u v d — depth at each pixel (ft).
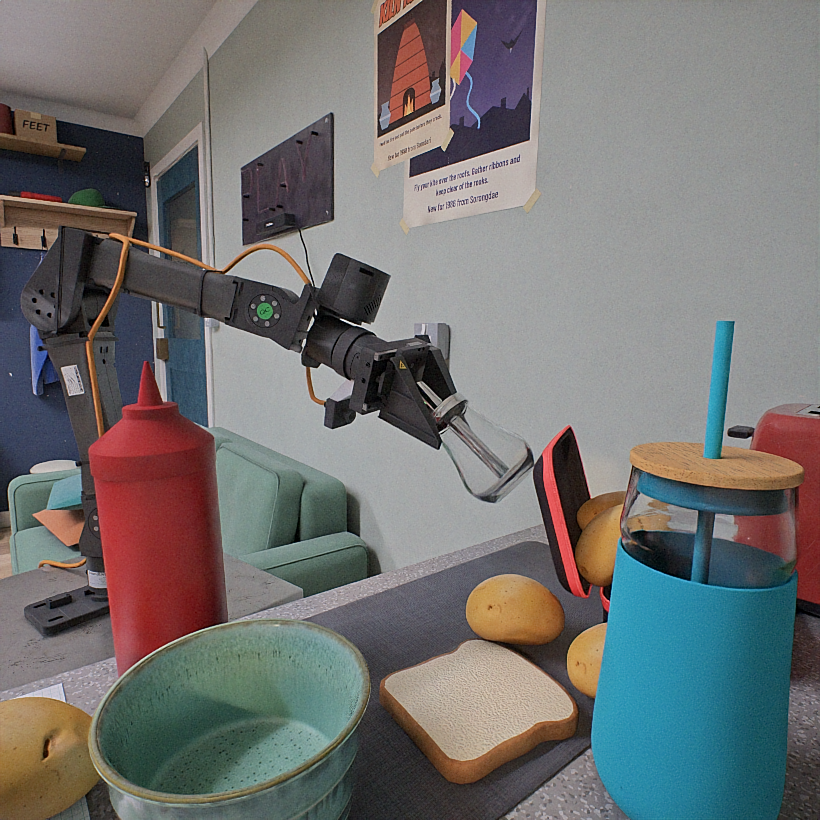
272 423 6.905
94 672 1.368
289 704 1.145
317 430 5.949
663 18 2.689
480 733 1.118
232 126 7.204
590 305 3.146
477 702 1.212
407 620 1.633
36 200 9.515
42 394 10.483
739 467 0.851
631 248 2.920
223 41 7.230
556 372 3.373
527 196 3.440
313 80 5.440
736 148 2.478
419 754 1.115
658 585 0.868
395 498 4.866
